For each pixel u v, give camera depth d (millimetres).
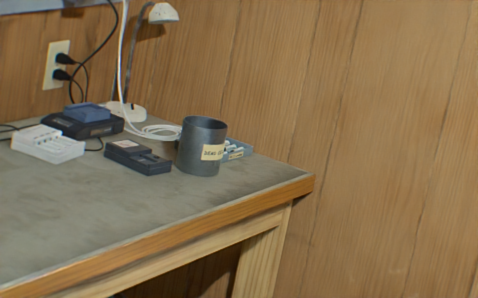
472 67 3113
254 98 3385
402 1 3167
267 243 3352
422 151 3199
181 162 3149
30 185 2874
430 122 3179
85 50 3420
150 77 3516
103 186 2955
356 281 3329
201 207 2951
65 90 3399
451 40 3126
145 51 3511
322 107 3302
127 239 2697
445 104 3155
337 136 3295
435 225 3211
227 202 3013
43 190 2862
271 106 3366
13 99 3235
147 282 3614
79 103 3291
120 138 3292
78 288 2640
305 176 3297
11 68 3195
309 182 3307
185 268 3552
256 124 3393
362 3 3218
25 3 3132
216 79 3427
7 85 3201
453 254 3201
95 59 3468
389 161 3241
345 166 3297
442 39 3136
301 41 3302
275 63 3343
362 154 3271
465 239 3182
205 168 3140
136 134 3340
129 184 2999
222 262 3498
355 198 3297
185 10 3438
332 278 3358
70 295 2624
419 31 3159
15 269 2462
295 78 3324
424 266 3240
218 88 3428
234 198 3046
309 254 3378
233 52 3393
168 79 3492
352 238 3317
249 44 3369
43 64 3293
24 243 2580
